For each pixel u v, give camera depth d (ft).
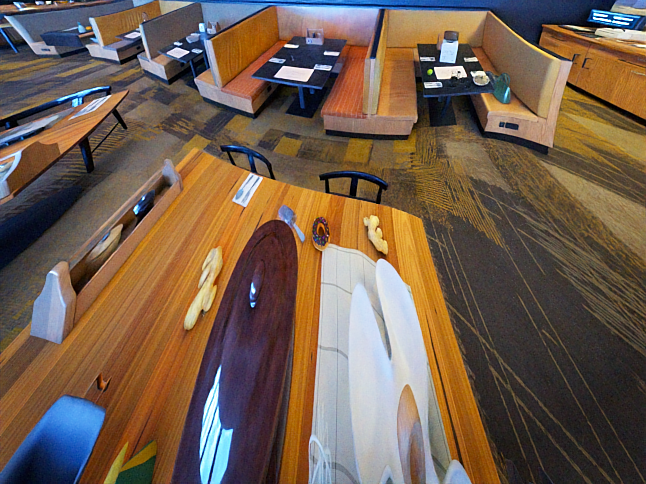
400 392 2.408
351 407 2.349
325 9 14.042
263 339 2.021
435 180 5.618
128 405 2.638
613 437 3.915
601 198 5.819
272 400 1.969
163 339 2.765
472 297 4.204
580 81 8.992
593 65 8.612
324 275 2.789
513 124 6.400
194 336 2.715
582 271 4.777
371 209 3.336
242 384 1.953
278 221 2.581
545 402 3.888
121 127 7.983
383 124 7.832
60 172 6.918
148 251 3.245
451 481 2.275
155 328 2.823
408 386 2.234
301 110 10.364
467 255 4.498
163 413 2.561
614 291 4.735
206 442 1.930
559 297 4.472
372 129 8.006
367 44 13.838
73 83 11.493
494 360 3.941
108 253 3.157
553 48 9.857
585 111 8.226
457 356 2.587
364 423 2.388
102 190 6.109
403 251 2.937
